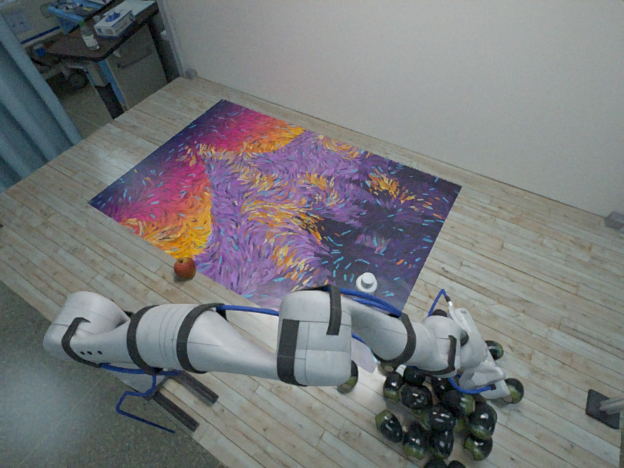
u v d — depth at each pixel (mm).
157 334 458
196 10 1379
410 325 516
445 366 559
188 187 1209
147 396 779
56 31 2855
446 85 1060
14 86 1694
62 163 1304
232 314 920
